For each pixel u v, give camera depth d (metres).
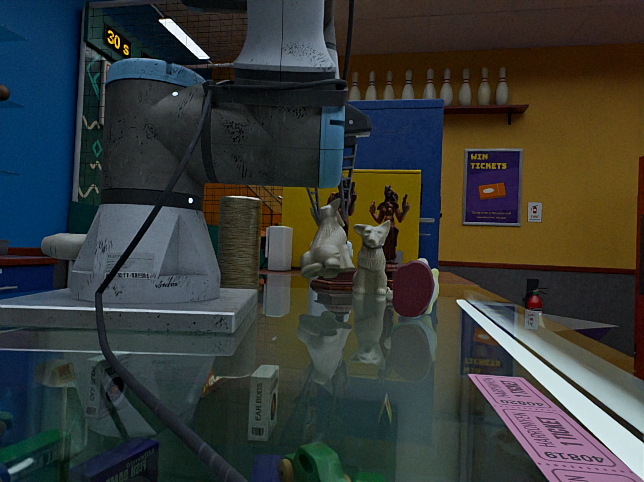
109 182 0.370
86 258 0.375
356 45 4.077
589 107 3.865
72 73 2.678
